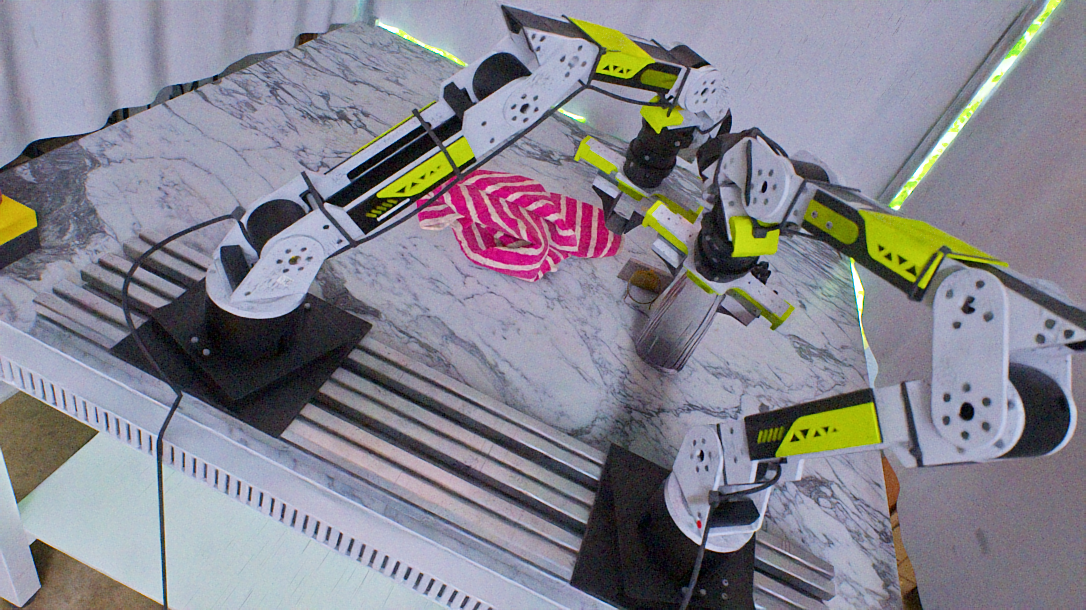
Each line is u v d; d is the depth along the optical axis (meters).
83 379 0.663
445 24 1.522
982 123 1.211
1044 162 0.969
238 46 1.193
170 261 0.757
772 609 0.689
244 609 1.131
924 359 1.047
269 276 0.624
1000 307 0.382
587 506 0.713
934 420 0.413
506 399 0.832
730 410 0.962
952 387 0.404
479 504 0.668
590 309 1.025
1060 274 0.820
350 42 1.424
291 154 1.056
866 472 0.964
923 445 0.423
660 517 0.646
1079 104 0.944
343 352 0.739
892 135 1.370
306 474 0.668
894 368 1.102
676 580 0.652
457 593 0.647
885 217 0.477
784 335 1.158
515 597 0.651
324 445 0.653
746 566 0.711
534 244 1.028
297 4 1.267
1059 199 0.888
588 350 0.953
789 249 1.410
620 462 0.758
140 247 0.757
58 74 0.853
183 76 1.092
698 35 1.360
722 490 0.660
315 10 1.369
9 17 0.764
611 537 0.681
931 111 1.319
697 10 1.345
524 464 0.718
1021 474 0.748
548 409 0.844
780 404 1.012
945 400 0.408
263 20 1.221
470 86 0.668
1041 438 0.384
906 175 1.371
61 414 1.505
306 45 1.345
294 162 1.043
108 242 0.798
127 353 0.645
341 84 1.276
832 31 1.292
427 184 0.649
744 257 0.631
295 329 0.688
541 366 0.897
